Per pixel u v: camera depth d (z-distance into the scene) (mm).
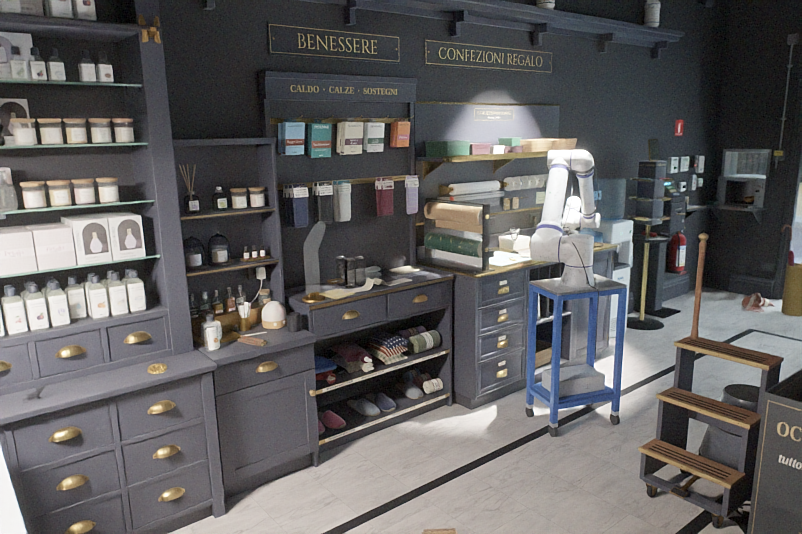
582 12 4872
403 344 3964
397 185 3962
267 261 3263
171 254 2796
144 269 3035
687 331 5474
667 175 6098
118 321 2702
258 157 3303
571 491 3084
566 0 4729
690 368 3128
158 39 2599
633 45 5378
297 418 3206
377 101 3702
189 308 3031
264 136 3329
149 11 2573
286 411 3156
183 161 3072
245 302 3256
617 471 3256
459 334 3952
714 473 2745
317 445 3306
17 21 2300
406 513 2931
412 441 3615
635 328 5558
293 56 3381
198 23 3042
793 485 2418
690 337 3097
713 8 6129
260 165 3299
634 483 3143
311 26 3416
